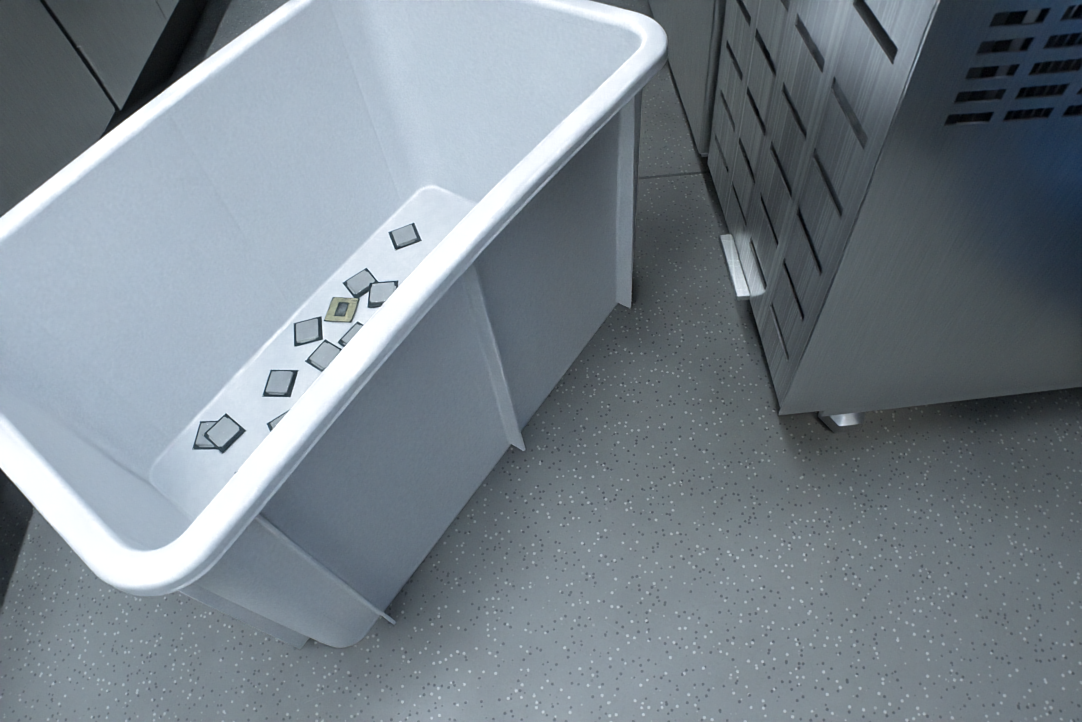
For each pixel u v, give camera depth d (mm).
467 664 604
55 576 686
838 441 681
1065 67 323
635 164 650
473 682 594
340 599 546
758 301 601
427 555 663
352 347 401
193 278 689
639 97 586
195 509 712
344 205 832
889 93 316
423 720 580
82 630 650
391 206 908
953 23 265
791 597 604
